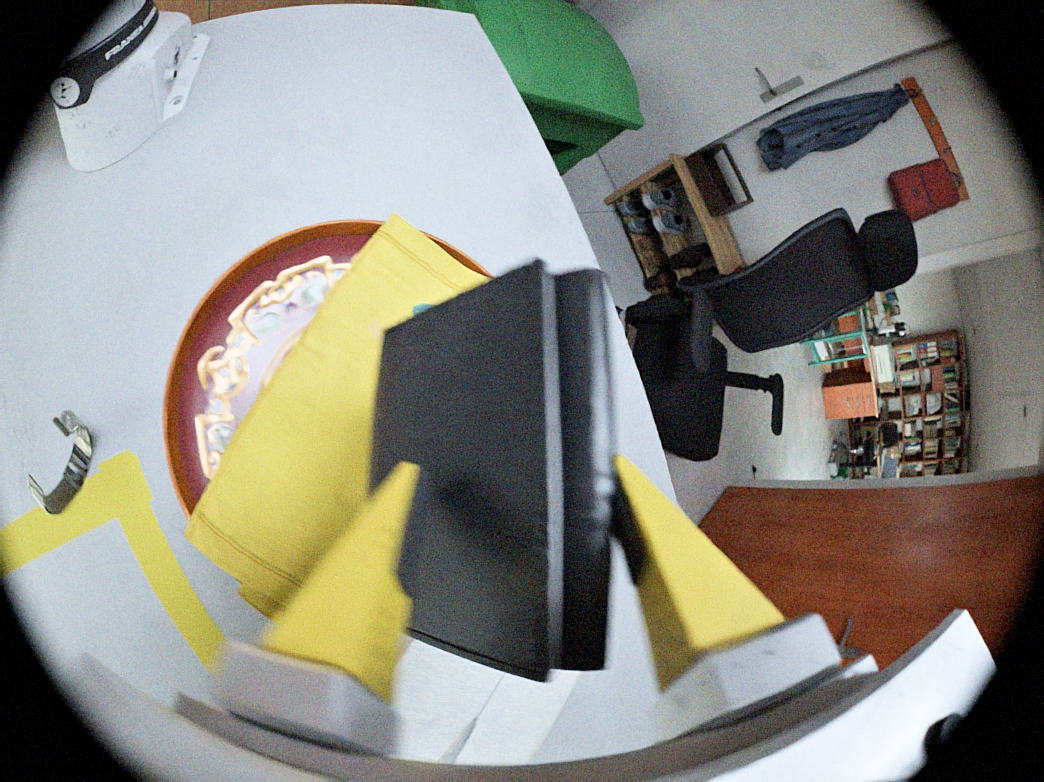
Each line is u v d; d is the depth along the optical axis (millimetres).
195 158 220
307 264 210
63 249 140
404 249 234
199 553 202
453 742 271
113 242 176
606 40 661
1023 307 790
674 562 59
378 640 51
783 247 777
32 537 96
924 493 996
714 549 61
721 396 1193
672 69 1263
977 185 500
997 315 1334
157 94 156
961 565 565
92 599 127
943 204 646
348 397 216
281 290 203
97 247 166
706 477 1966
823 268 838
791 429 2862
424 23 368
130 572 160
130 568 161
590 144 833
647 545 66
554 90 594
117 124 138
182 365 154
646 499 76
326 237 210
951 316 2906
